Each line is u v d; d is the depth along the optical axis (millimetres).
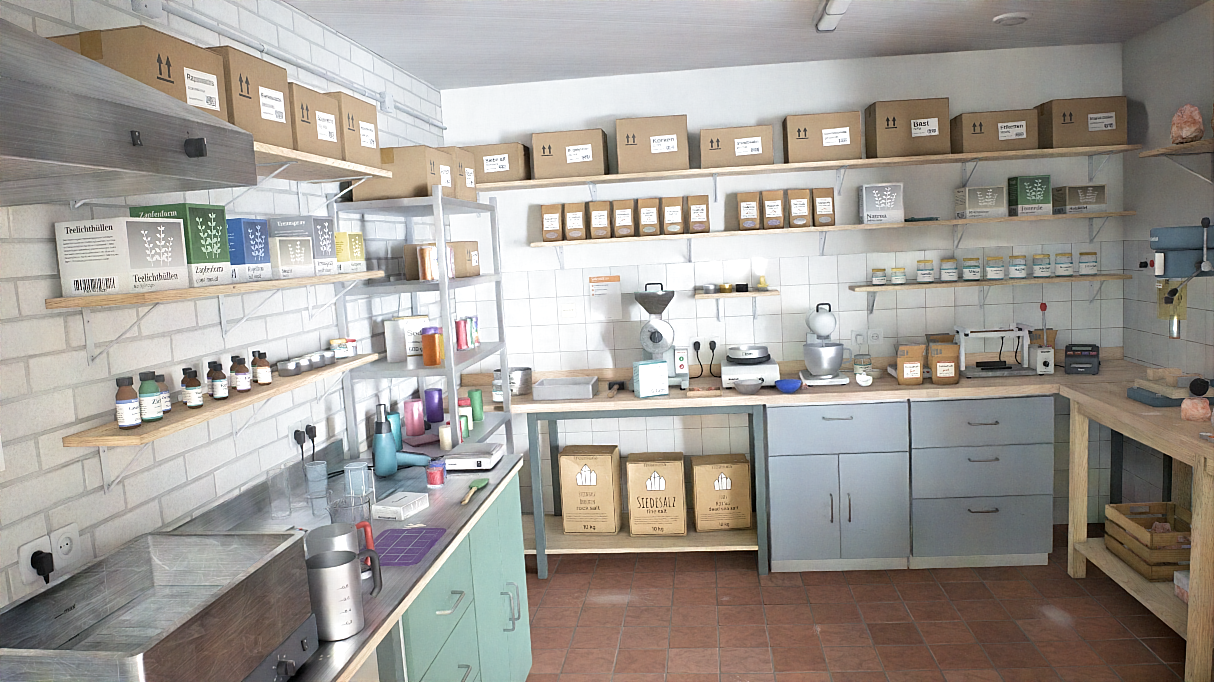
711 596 3941
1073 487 3826
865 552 4065
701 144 4283
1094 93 4308
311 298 3027
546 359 4767
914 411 3966
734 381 4128
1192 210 3716
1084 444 3791
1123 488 4485
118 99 1137
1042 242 4419
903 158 4158
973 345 4516
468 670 2264
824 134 4208
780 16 3500
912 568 4110
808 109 4469
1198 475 2800
